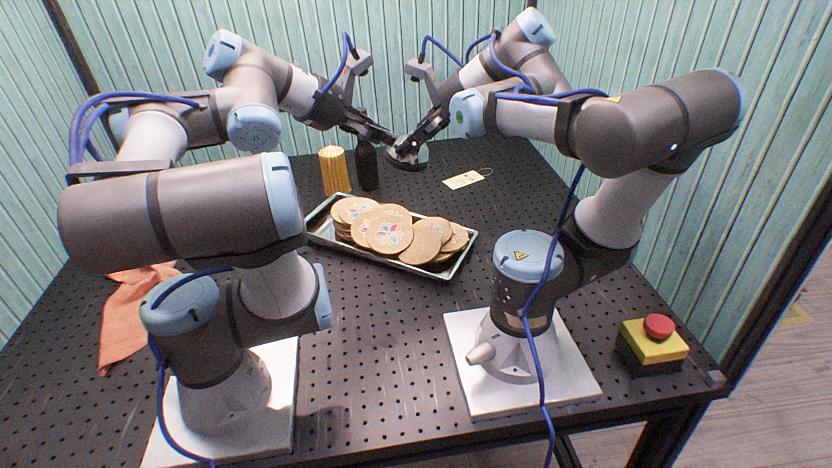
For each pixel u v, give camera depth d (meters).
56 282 0.913
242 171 0.354
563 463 1.235
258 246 0.382
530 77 0.606
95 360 0.747
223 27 1.098
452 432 0.617
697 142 0.438
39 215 0.906
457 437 0.619
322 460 0.601
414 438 0.612
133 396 0.687
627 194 0.526
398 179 1.182
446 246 0.898
